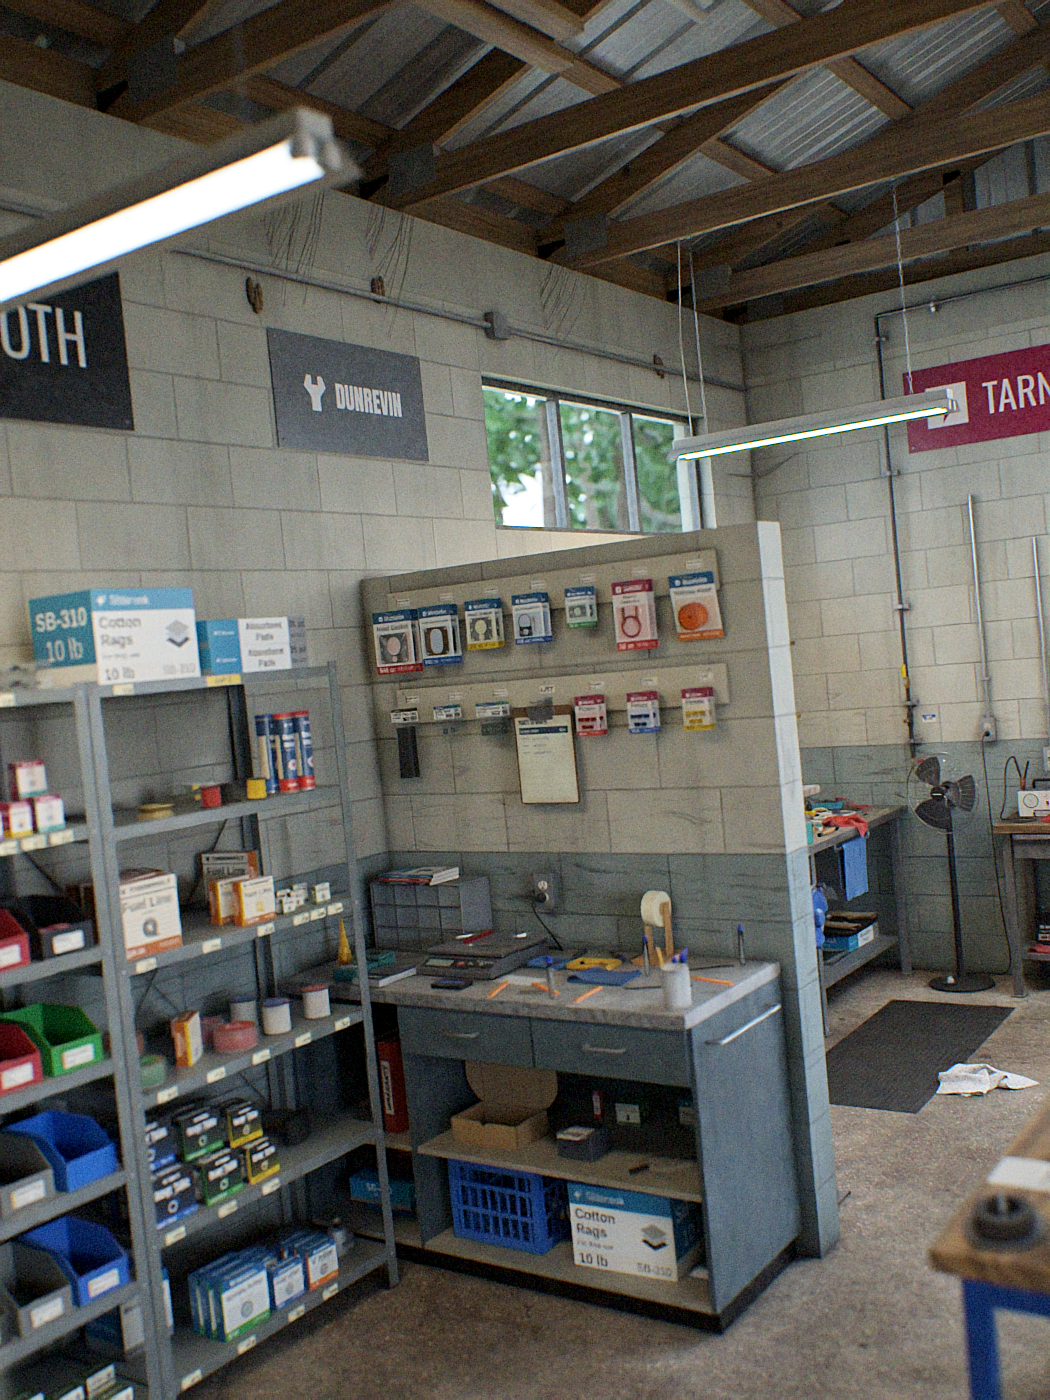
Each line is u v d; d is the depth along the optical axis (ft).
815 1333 11.678
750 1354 11.437
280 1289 12.252
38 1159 10.482
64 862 12.215
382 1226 14.024
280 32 12.137
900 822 23.579
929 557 22.893
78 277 8.387
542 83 16.937
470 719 14.904
